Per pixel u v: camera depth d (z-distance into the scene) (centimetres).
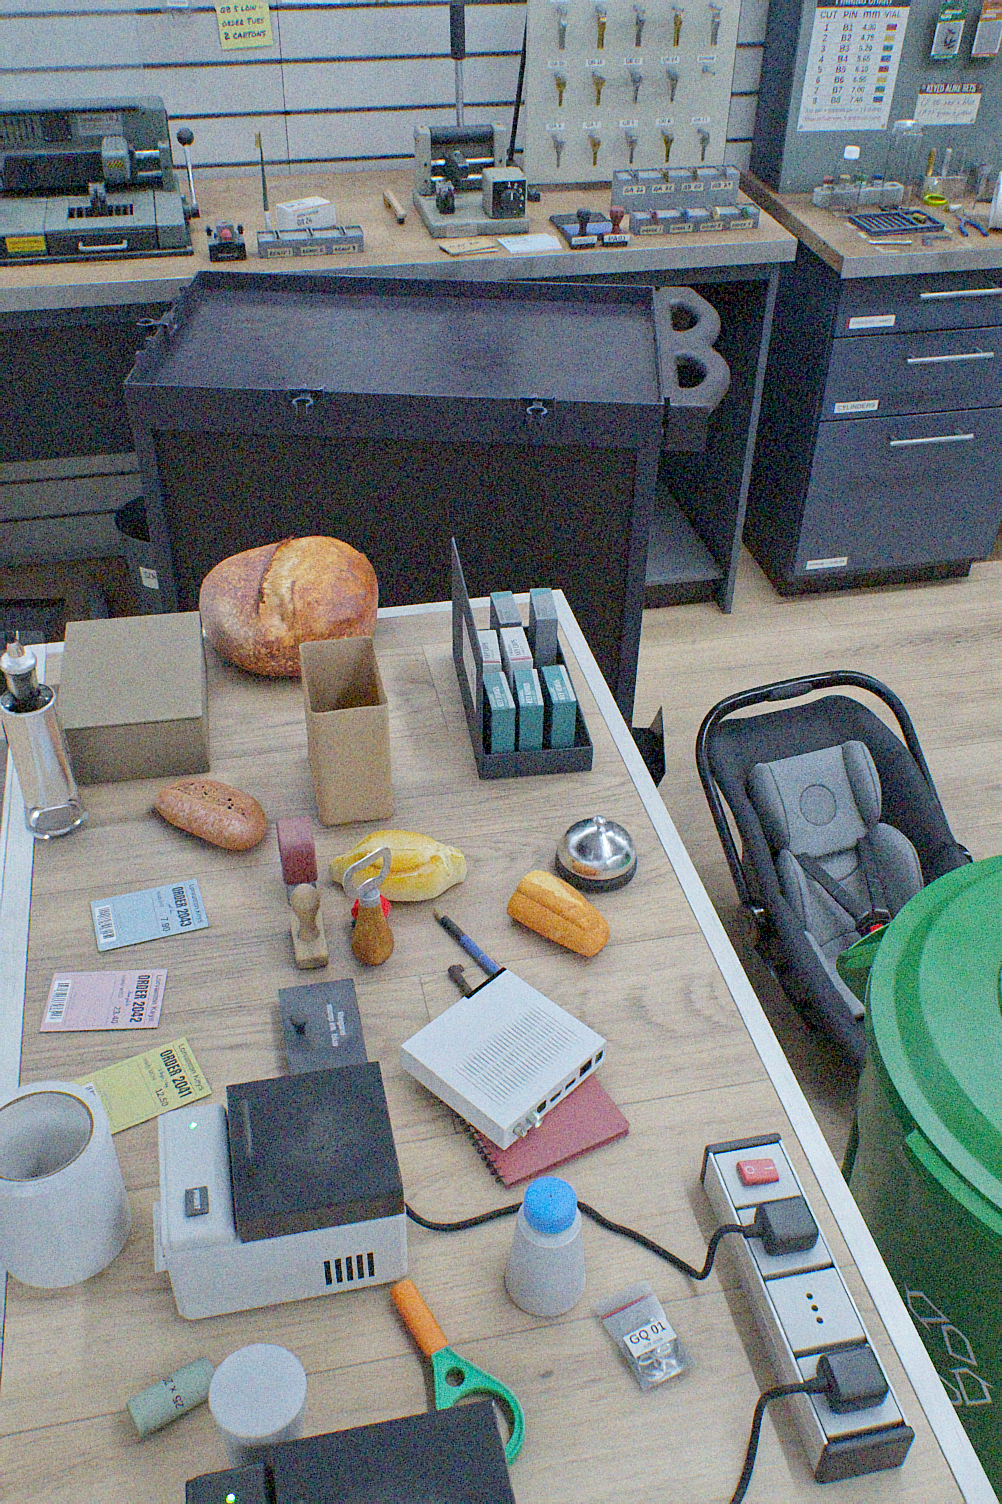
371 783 144.1
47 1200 98.2
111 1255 106.2
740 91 311.6
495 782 152.5
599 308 233.8
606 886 138.2
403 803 149.5
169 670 154.7
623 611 221.4
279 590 164.8
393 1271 104.0
